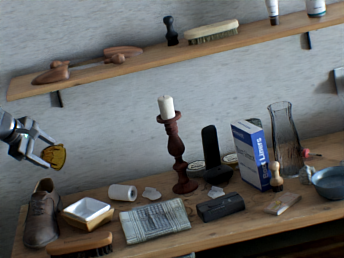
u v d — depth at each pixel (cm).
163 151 266.2
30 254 235.1
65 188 267.9
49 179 258.6
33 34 250.7
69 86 239.1
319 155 250.8
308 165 248.6
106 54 247.2
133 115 261.5
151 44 254.4
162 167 268.0
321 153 254.1
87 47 253.2
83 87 257.3
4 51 251.7
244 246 275.5
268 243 275.8
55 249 225.3
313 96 263.8
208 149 247.9
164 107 241.4
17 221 270.5
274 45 257.3
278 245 276.3
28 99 257.2
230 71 259.0
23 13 248.4
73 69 242.4
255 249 276.2
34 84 242.5
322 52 259.2
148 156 266.4
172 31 247.6
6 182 265.7
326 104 265.0
